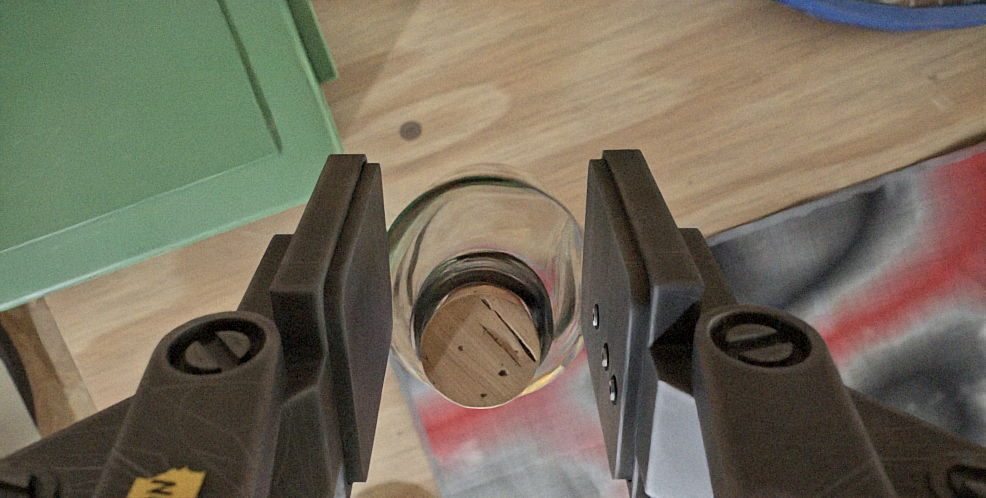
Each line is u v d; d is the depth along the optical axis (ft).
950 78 1.389
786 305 1.447
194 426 0.216
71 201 1.054
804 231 1.419
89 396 4.192
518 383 0.320
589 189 0.372
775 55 1.370
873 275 1.444
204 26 1.022
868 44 1.373
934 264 1.444
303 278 0.268
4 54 1.018
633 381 0.286
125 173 1.051
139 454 0.207
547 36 1.348
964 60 1.385
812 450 0.204
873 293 1.450
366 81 1.348
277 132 1.054
